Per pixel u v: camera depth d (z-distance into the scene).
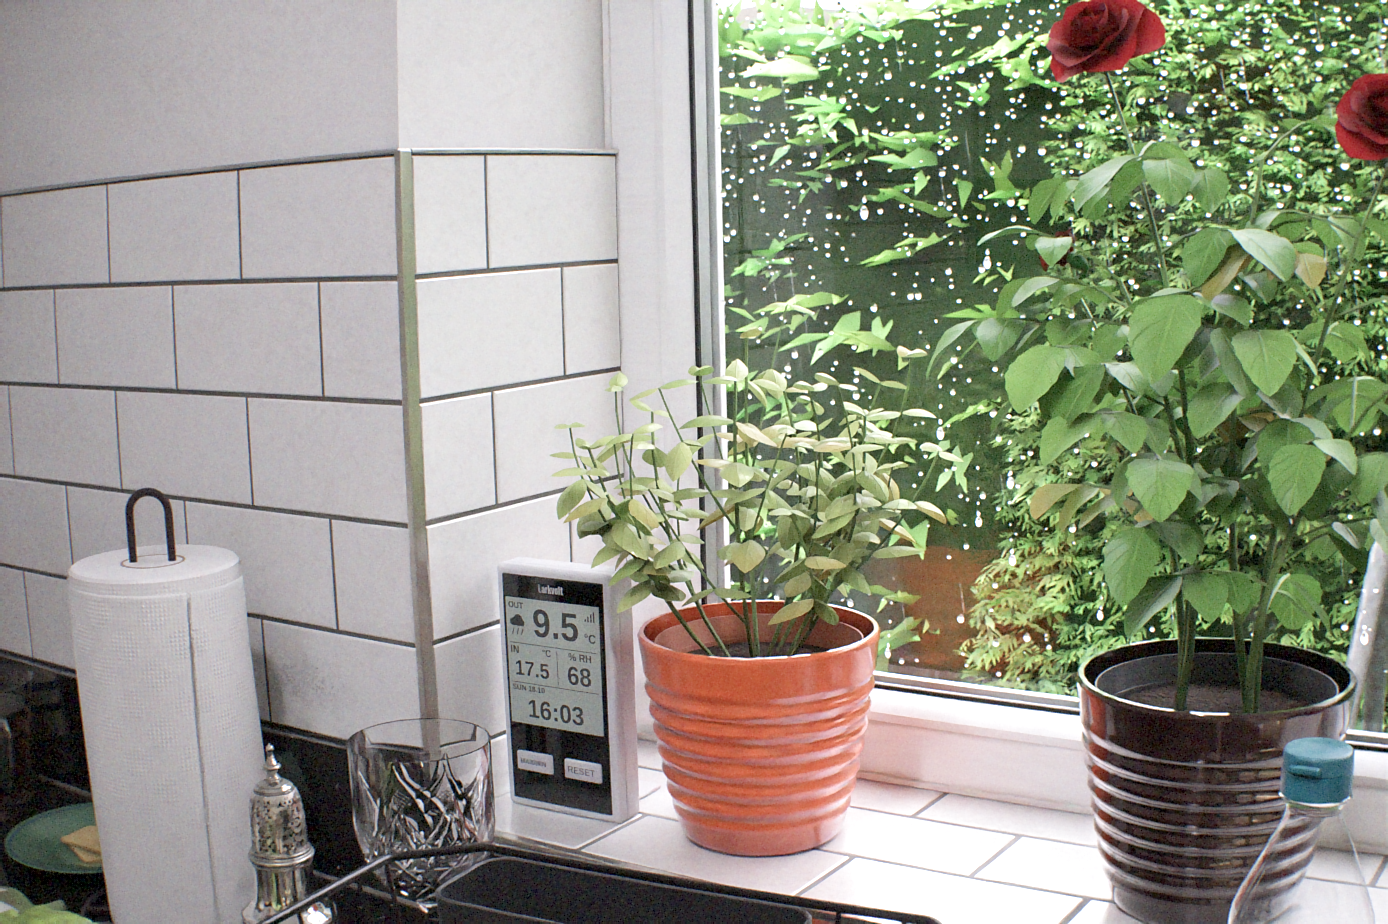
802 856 1.020
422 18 1.029
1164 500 0.811
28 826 1.168
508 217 1.102
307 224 1.062
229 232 1.105
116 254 1.178
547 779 1.101
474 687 1.106
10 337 1.272
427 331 1.045
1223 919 0.865
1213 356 0.821
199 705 0.990
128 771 0.984
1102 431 0.994
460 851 0.846
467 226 1.069
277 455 1.108
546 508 1.158
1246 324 0.791
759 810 1.002
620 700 1.070
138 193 1.155
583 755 1.083
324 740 1.119
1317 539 0.863
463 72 1.066
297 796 0.936
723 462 1.054
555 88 1.147
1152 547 0.824
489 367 1.098
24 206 1.240
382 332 1.038
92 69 1.185
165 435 1.173
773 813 1.002
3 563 1.327
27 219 1.239
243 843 1.021
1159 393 0.852
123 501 1.213
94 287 1.201
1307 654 0.938
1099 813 0.902
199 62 1.116
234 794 1.014
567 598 1.069
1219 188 0.843
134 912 1.004
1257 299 0.896
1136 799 0.865
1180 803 0.846
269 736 1.142
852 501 0.958
